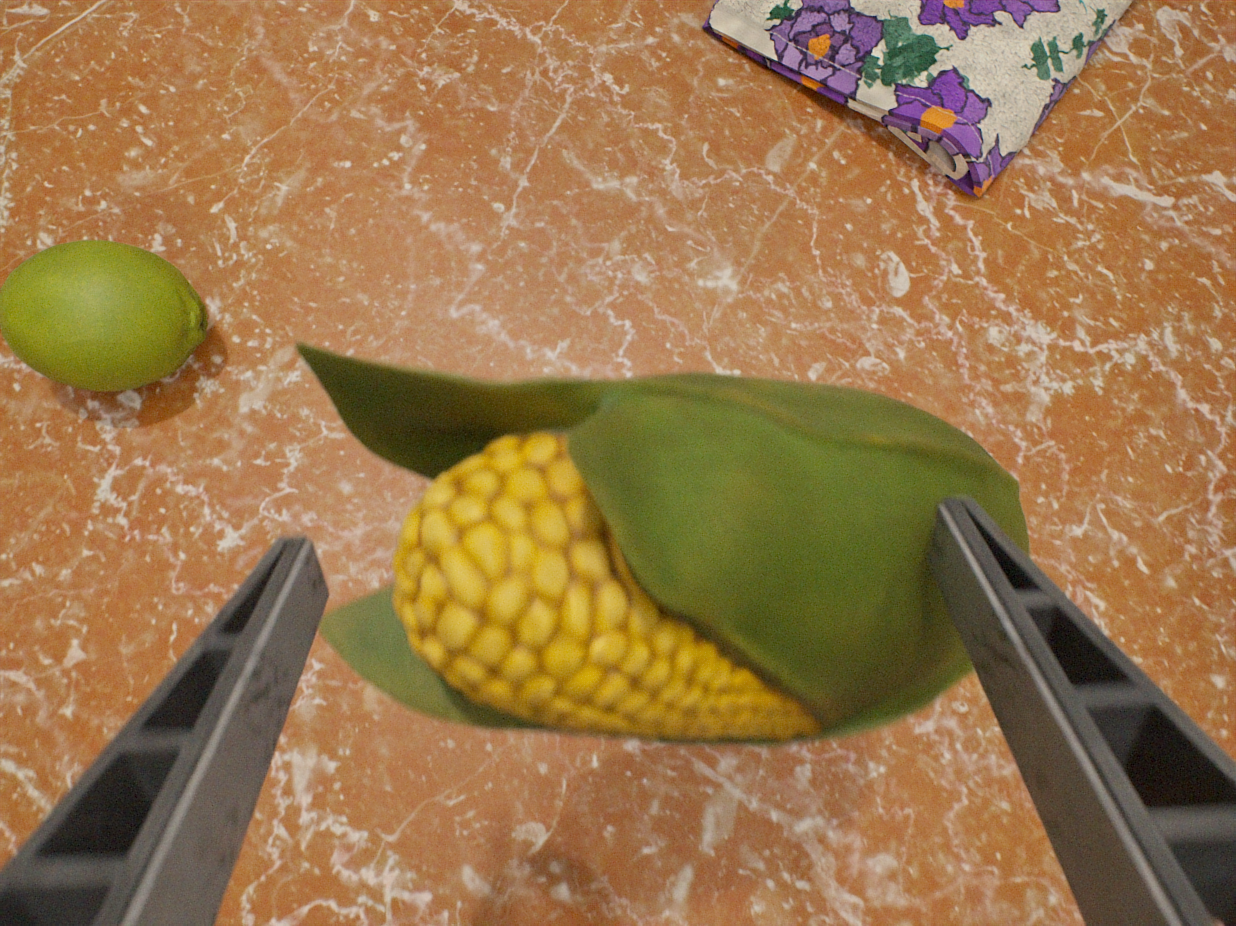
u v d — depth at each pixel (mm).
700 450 109
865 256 399
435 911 330
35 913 85
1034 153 416
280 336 378
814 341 389
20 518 356
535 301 387
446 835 336
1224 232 411
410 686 126
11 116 396
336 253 388
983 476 154
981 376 389
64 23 408
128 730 97
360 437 116
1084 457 382
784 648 113
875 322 392
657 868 337
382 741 343
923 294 396
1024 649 99
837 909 337
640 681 106
